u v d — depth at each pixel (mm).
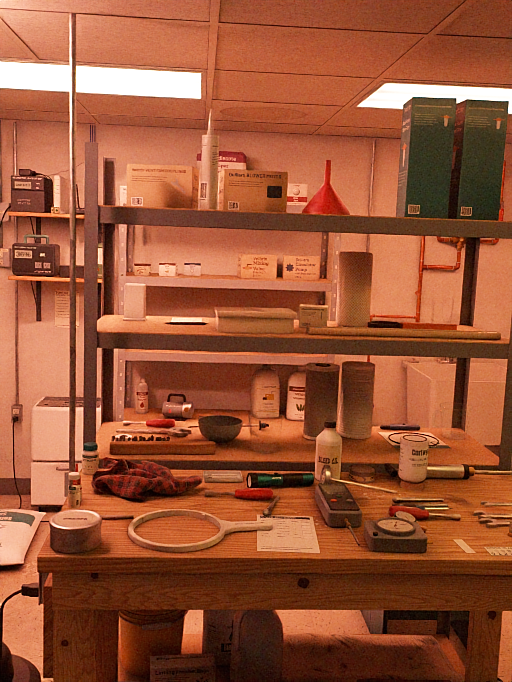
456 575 1681
